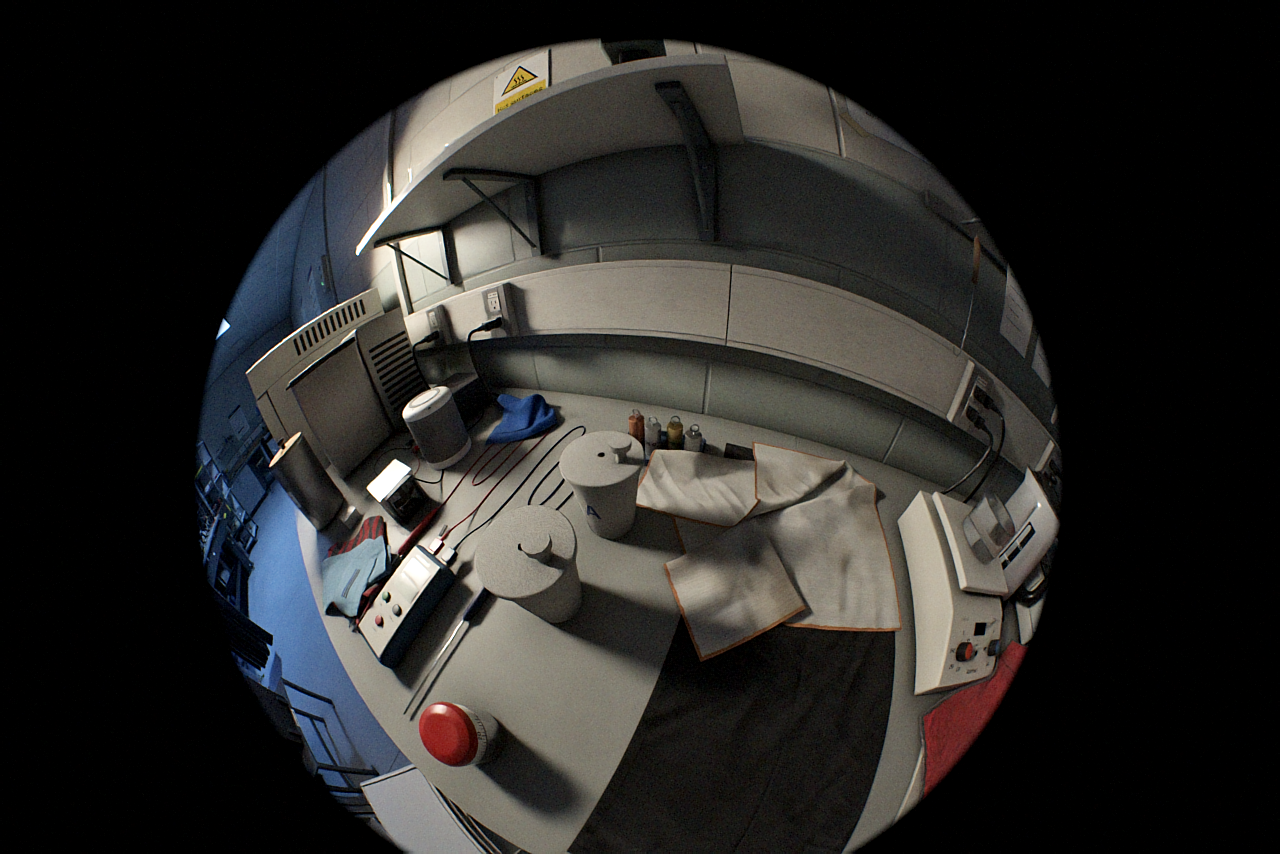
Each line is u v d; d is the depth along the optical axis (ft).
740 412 1.613
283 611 2.374
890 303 0.752
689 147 0.465
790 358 1.129
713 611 0.821
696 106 0.288
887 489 1.135
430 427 1.264
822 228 0.703
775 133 0.404
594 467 0.860
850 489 1.158
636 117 0.397
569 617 0.824
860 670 0.554
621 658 0.740
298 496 0.863
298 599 2.840
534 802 0.361
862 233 0.599
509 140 0.433
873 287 0.759
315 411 1.054
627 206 0.996
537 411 1.759
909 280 0.599
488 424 1.796
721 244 0.999
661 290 1.164
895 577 0.768
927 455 1.078
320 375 1.016
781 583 0.837
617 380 1.823
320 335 1.245
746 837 0.221
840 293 0.797
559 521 0.713
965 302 0.403
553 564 0.619
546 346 1.839
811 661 0.637
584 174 0.887
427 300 1.880
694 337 1.279
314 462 0.998
